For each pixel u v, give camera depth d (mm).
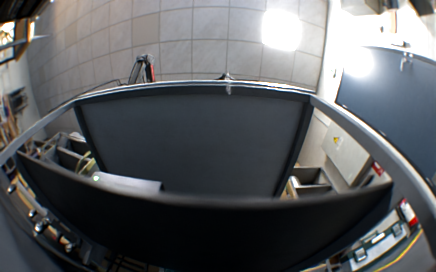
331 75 1797
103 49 1947
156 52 2110
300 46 1946
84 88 2380
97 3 1297
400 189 126
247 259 313
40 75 1864
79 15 1319
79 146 1070
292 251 287
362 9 649
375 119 1058
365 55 1024
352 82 1391
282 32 1852
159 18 1754
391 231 480
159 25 1830
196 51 2126
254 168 802
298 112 607
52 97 2382
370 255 488
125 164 840
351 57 1295
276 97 541
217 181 872
